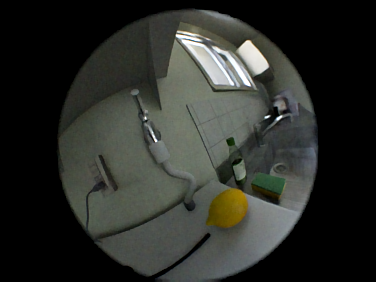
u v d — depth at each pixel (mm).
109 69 96
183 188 256
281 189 108
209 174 299
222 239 74
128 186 191
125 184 188
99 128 161
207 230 102
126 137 199
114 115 183
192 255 63
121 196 177
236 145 364
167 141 246
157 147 161
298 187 78
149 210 207
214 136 310
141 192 204
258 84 755
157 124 236
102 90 132
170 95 256
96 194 139
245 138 405
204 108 300
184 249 77
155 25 55
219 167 300
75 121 112
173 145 252
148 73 184
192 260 55
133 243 93
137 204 194
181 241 95
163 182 233
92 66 54
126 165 194
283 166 287
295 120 298
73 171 102
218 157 312
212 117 312
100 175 142
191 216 149
